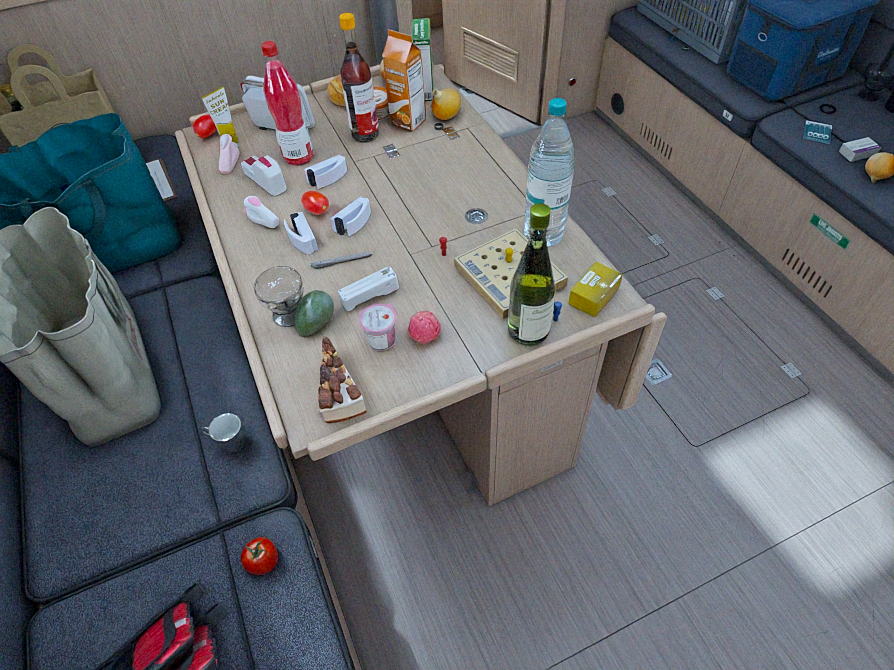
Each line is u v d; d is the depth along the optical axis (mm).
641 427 1884
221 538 1250
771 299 2175
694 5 2259
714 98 2190
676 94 2375
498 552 1667
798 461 1800
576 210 2490
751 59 2094
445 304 1254
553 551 1664
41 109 1789
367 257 1343
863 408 1899
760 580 1602
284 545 1233
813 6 1977
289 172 1533
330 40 2162
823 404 1912
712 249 2333
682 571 1622
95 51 1885
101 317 1248
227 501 1297
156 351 1532
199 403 1440
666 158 2559
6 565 1205
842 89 2170
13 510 1304
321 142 1605
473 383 1116
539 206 976
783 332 2086
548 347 1152
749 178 2190
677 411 1913
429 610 1583
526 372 1164
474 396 1437
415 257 1338
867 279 1902
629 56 2546
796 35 1932
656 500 1742
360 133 1574
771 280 2229
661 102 2467
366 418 1099
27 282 1455
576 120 2868
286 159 1540
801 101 2129
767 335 2080
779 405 1915
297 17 2062
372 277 1254
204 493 1308
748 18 2049
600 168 2648
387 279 1247
